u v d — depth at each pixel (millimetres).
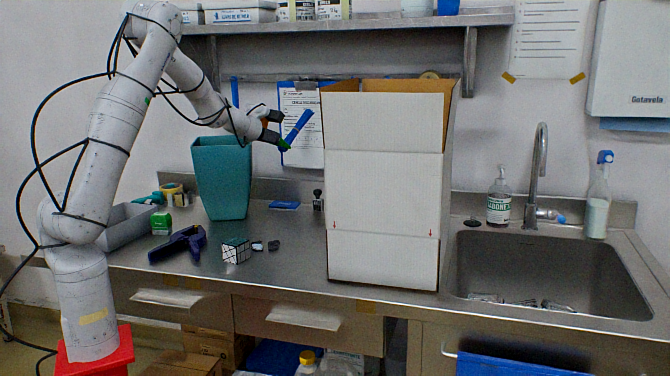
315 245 1505
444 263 1364
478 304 1149
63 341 1026
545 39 1528
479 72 1613
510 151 1654
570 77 1538
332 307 1210
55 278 916
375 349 1252
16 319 2627
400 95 1073
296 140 1812
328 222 1229
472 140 1681
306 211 1814
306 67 1782
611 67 1395
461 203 1717
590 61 1511
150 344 2381
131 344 1009
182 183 2045
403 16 1452
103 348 965
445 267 1340
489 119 1645
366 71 1722
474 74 1619
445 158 1143
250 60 1839
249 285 1266
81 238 881
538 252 1559
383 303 1164
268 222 1709
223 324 1378
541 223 1639
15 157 2326
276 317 1296
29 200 2378
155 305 1388
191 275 1317
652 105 1392
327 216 1225
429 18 1359
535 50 1545
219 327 1386
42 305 2560
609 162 1438
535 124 1607
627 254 1402
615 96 1412
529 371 1081
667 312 1105
